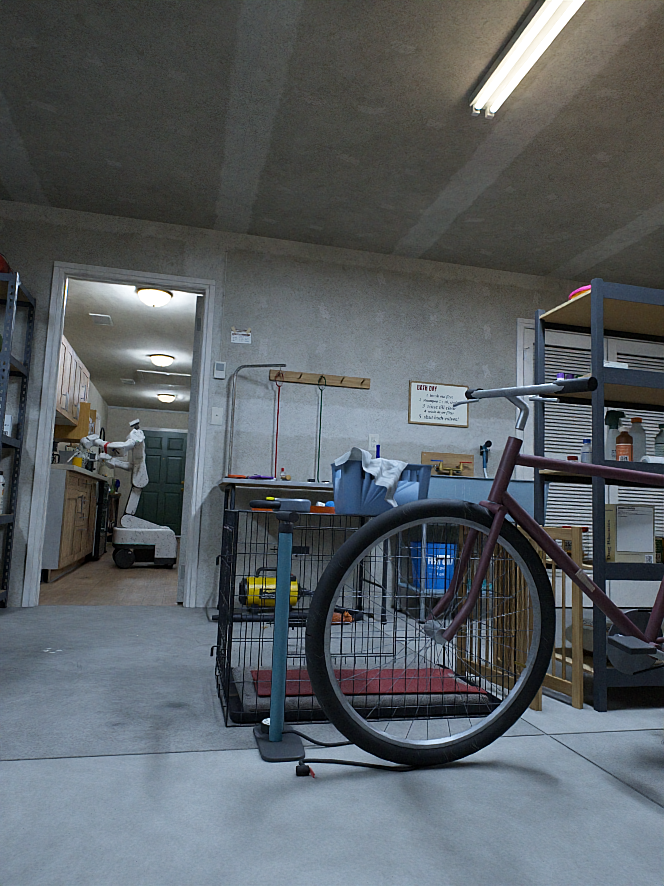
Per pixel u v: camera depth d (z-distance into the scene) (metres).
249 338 4.072
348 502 1.960
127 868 1.063
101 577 5.146
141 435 6.040
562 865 1.128
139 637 2.901
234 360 4.036
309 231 4.057
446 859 1.132
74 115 2.937
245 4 2.248
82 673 2.256
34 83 2.722
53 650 2.583
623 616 1.647
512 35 2.342
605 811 1.345
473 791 1.417
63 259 3.848
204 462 3.927
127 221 3.963
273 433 4.049
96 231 3.911
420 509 1.496
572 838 1.225
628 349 4.760
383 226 3.944
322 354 4.180
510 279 4.577
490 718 1.581
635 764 1.615
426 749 1.535
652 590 4.600
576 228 3.864
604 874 1.104
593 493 2.144
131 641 2.810
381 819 1.270
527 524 1.574
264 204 3.721
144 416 11.919
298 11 2.270
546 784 1.470
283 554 1.689
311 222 3.929
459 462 4.274
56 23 2.375
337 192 3.547
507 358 4.506
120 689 2.081
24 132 3.090
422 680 2.140
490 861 1.131
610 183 3.336
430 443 4.300
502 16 2.255
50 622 3.170
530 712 2.014
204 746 1.617
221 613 2.139
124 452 5.835
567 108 2.744
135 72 2.627
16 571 3.613
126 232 3.954
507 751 1.668
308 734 1.734
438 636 1.506
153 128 3.013
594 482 2.142
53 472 4.769
